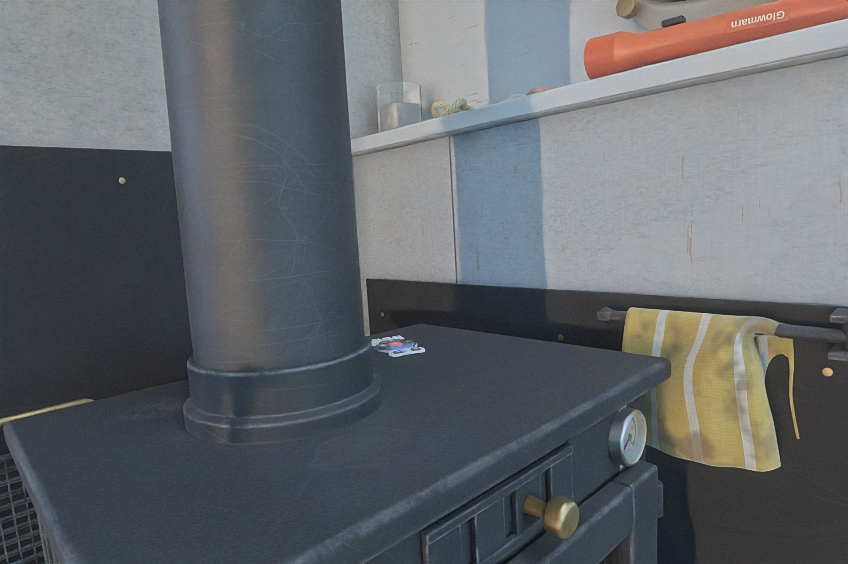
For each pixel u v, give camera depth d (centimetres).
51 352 63.8
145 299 71.1
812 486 48.6
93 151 66.0
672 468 58.2
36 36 61.8
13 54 60.4
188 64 32.5
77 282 65.4
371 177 91.4
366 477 28.3
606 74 58.6
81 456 33.0
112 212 67.8
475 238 76.3
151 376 72.0
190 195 33.9
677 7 58.8
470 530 31.7
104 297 67.6
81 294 65.8
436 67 95.0
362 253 95.8
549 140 65.8
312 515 24.8
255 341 33.9
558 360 48.9
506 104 67.1
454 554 30.0
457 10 90.0
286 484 28.0
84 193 65.6
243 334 33.9
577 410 36.6
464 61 90.3
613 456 43.4
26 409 62.2
